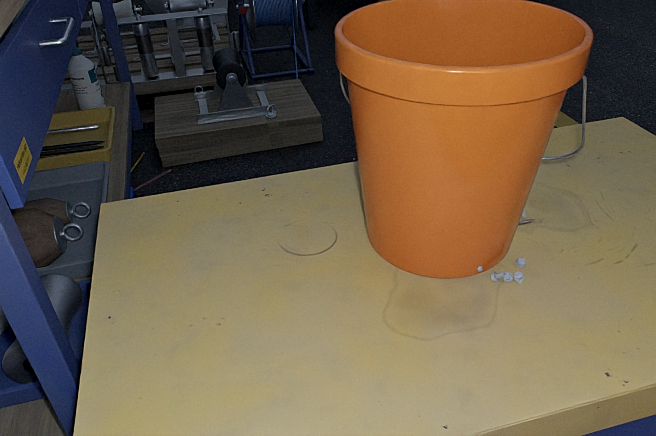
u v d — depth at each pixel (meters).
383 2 0.665
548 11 0.624
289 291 0.661
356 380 0.551
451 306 0.631
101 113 1.857
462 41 0.703
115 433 0.512
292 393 0.541
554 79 0.498
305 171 0.890
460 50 0.709
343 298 0.648
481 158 0.545
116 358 0.585
